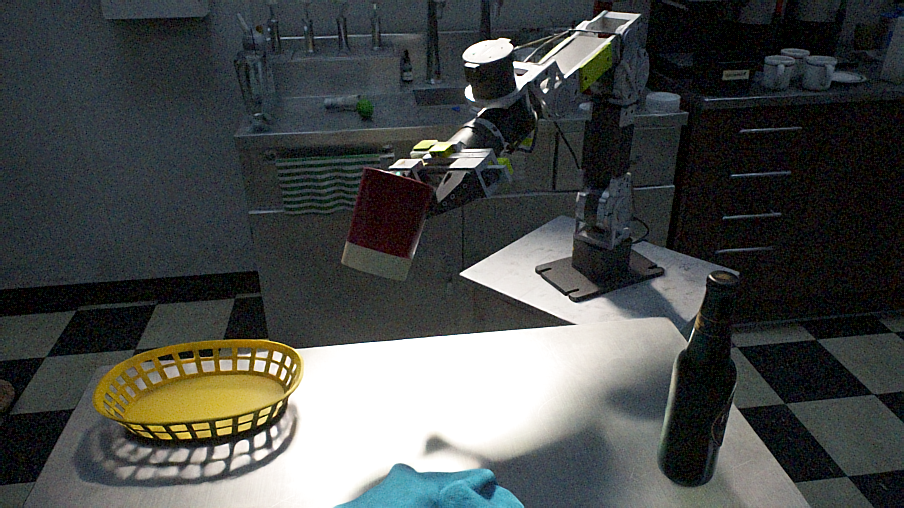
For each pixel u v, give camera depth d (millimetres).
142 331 2528
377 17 2199
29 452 1981
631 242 1210
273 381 839
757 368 2291
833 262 2351
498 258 1319
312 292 2093
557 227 1438
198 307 2671
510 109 857
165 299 2726
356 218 733
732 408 790
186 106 2386
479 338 921
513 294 1200
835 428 2031
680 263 1293
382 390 826
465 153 786
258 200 1954
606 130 1105
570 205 2072
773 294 2382
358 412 792
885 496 1802
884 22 2359
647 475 701
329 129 1882
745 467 709
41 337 2500
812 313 2532
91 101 2336
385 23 2347
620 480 696
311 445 745
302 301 2103
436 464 718
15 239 2529
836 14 2266
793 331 2480
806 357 2341
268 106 2053
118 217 2542
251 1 2257
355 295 2119
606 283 1211
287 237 1996
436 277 2128
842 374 2257
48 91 2302
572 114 1983
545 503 670
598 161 1133
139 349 2427
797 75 2115
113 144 2414
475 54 809
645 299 1180
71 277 2629
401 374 853
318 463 721
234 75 2359
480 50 815
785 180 2171
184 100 2376
